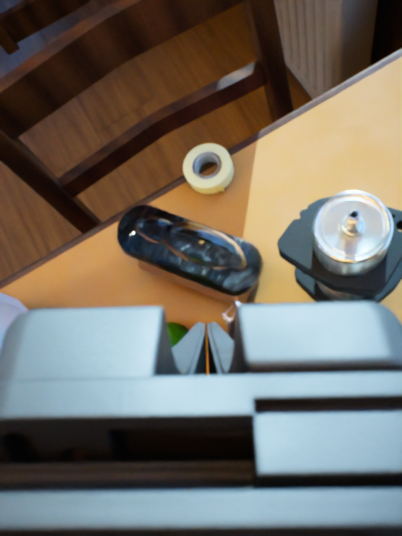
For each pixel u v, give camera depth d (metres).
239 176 0.647
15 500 0.055
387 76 0.638
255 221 0.629
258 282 0.610
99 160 0.790
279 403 0.062
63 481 0.064
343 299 0.513
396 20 1.011
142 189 1.507
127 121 1.573
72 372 0.066
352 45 1.008
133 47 0.666
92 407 0.061
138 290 0.639
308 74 1.244
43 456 0.067
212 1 0.648
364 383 0.062
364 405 0.062
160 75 1.587
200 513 0.053
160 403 0.061
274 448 0.059
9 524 0.053
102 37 0.632
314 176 0.627
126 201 1.509
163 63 1.595
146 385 0.063
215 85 0.778
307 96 1.468
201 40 1.588
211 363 0.150
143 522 0.053
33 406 0.062
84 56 0.641
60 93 0.668
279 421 0.061
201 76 1.556
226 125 1.499
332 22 0.979
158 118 0.785
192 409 0.061
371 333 0.068
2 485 0.064
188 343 0.148
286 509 0.053
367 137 0.624
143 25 0.641
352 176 0.617
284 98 0.833
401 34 1.023
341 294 0.495
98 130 1.587
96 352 0.068
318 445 0.059
